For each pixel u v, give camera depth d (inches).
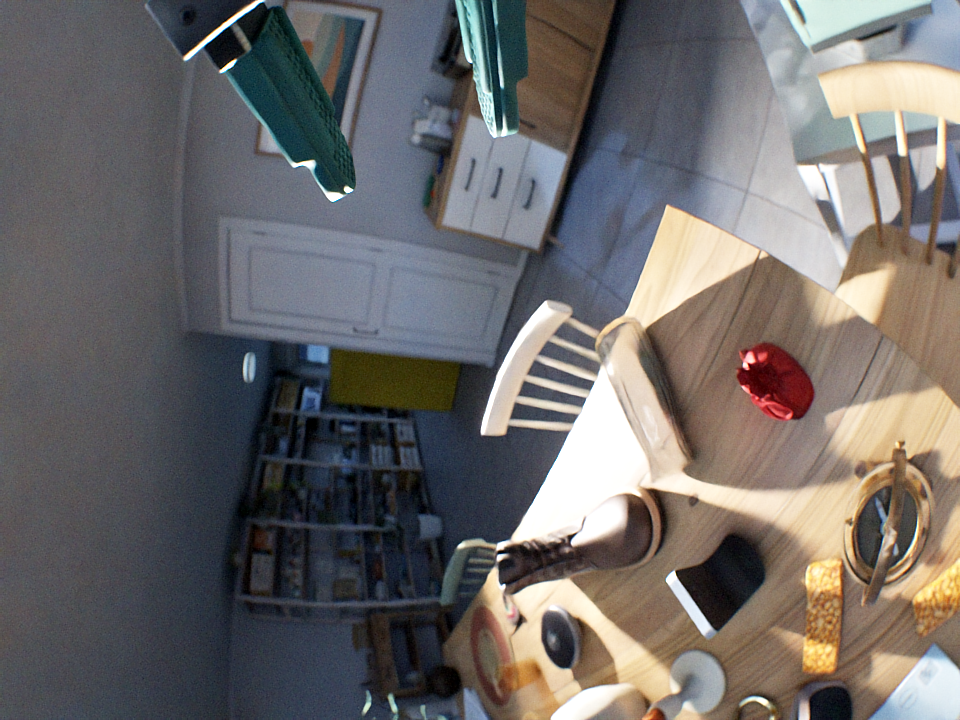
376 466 164.94
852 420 7.04
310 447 182.89
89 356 31.63
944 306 5.21
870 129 6.63
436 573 134.58
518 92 56.01
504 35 3.20
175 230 58.79
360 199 72.60
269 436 159.86
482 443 108.39
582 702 13.02
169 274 59.94
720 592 10.15
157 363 57.51
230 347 113.98
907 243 7.48
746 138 32.60
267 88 2.84
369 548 144.41
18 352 14.36
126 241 39.85
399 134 68.06
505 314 99.15
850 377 7.34
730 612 8.94
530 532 27.84
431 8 55.29
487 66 3.60
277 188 65.09
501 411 34.15
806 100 10.19
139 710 20.64
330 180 4.48
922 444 3.72
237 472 124.66
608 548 16.05
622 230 58.04
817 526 7.62
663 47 44.95
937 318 5.82
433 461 158.64
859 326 7.03
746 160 33.16
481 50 3.38
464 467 120.96
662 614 13.98
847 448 7.07
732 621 10.02
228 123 53.94
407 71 61.48
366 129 65.40
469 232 66.28
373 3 51.49
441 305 91.95
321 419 203.73
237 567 102.88
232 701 64.89
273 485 134.05
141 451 48.95
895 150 5.84
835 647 4.52
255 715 65.29
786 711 5.19
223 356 106.35
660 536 14.82
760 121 29.89
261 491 129.73
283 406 174.54
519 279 95.19
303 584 107.52
